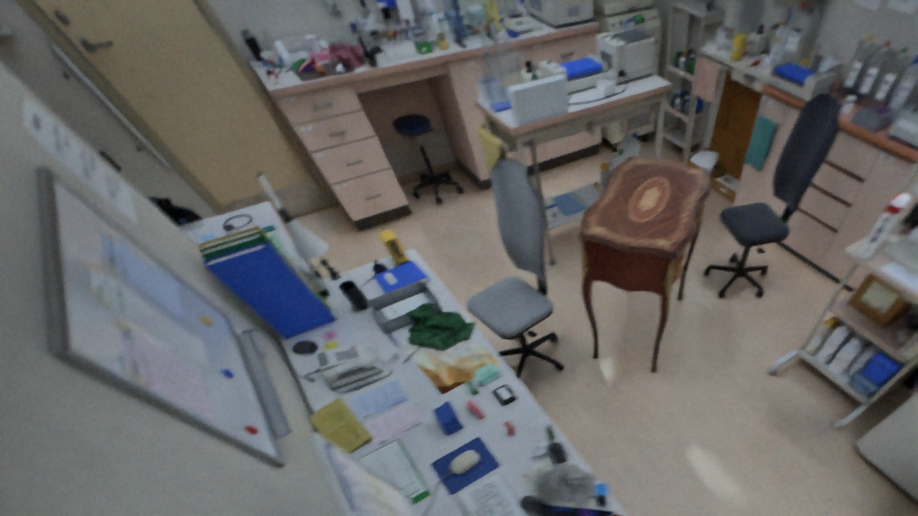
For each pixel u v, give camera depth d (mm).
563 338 2480
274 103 2576
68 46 2018
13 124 793
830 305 2006
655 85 2317
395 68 2406
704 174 1922
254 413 936
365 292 1573
